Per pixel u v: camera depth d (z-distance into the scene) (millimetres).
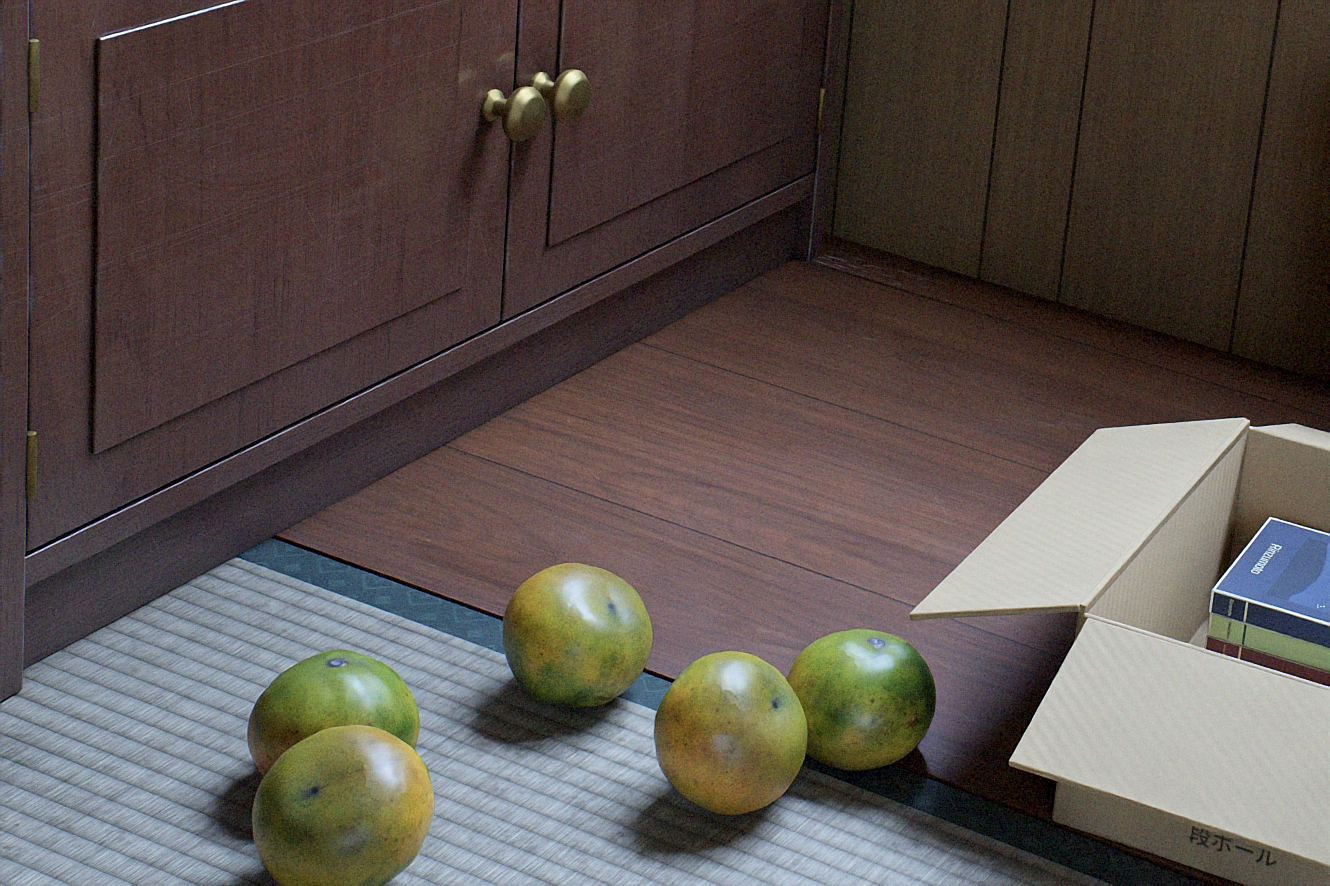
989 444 1839
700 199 1937
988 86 2075
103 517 1463
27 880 1291
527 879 1328
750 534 1680
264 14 1471
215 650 1491
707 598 1600
